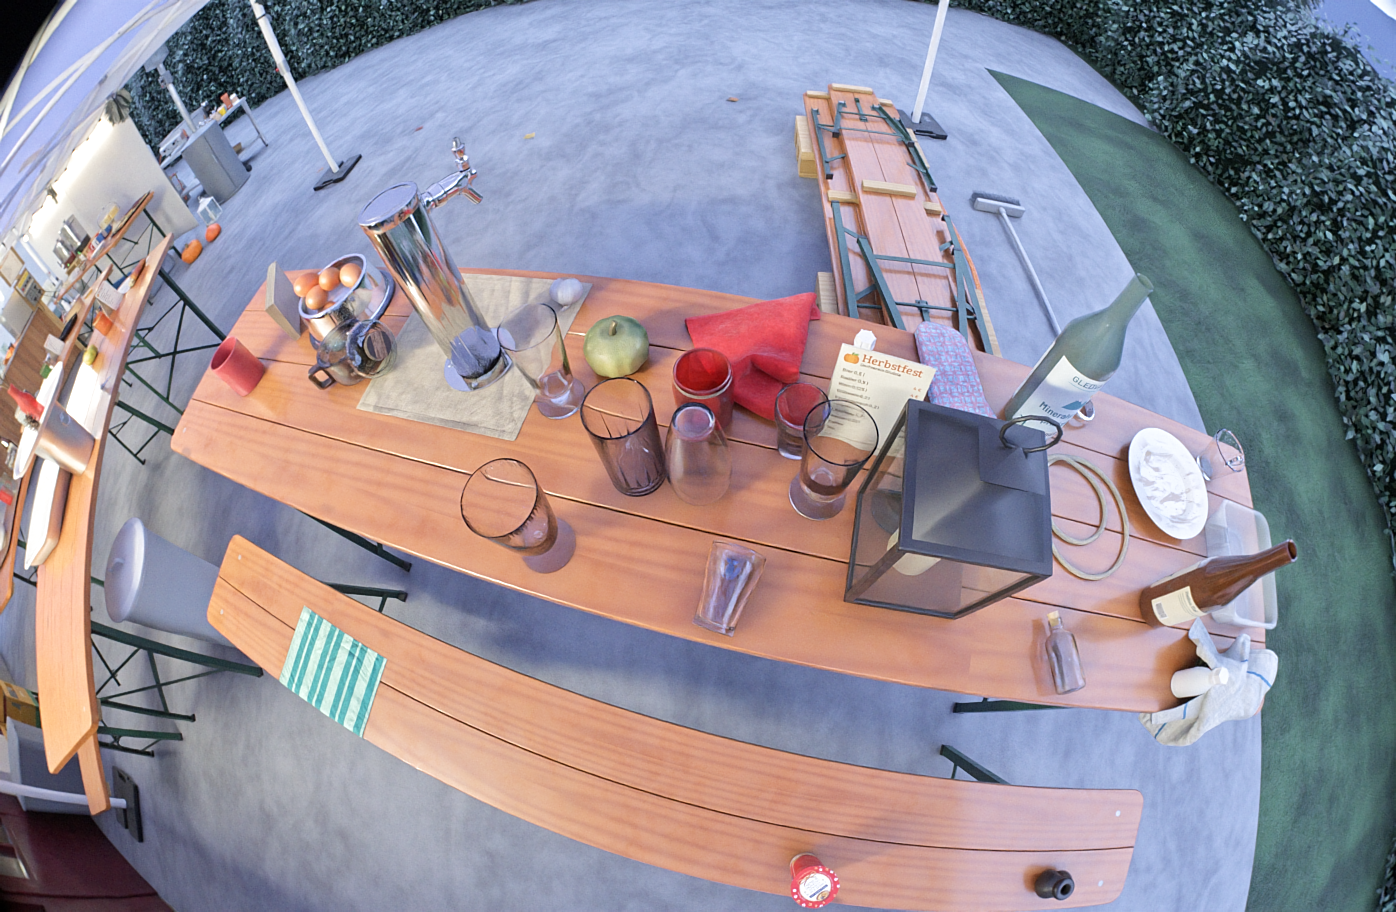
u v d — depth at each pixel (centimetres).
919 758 117.2
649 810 73.0
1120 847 66.0
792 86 251.3
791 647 54.9
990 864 67.7
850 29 316.7
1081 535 59.8
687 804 73.6
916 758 117.3
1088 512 61.1
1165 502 61.2
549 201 200.6
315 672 78.5
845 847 70.5
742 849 70.6
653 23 317.9
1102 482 62.9
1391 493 136.3
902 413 44.2
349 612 84.0
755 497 61.6
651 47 285.8
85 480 62.6
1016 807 71.6
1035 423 60.6
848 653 54.6
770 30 305.7
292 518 140.9
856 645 54.9
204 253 223.3
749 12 331.8
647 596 57.0
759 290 175.9
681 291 74.6
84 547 55.2
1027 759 115.4
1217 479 63.5
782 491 62.0
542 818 71.6
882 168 174.5
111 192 142.6
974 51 319.3
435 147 234.2
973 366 68.2
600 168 210.5
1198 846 96.5
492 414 66.1
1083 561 58.4
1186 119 253.2
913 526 38.2
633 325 64.7
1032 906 63.3
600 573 57.9
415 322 73.5
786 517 60.7
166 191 182.4
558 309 73.4
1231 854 92.0
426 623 129.4
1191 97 224.0
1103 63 373.6
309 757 110.4
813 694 124.4
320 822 102.4
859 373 54.6
